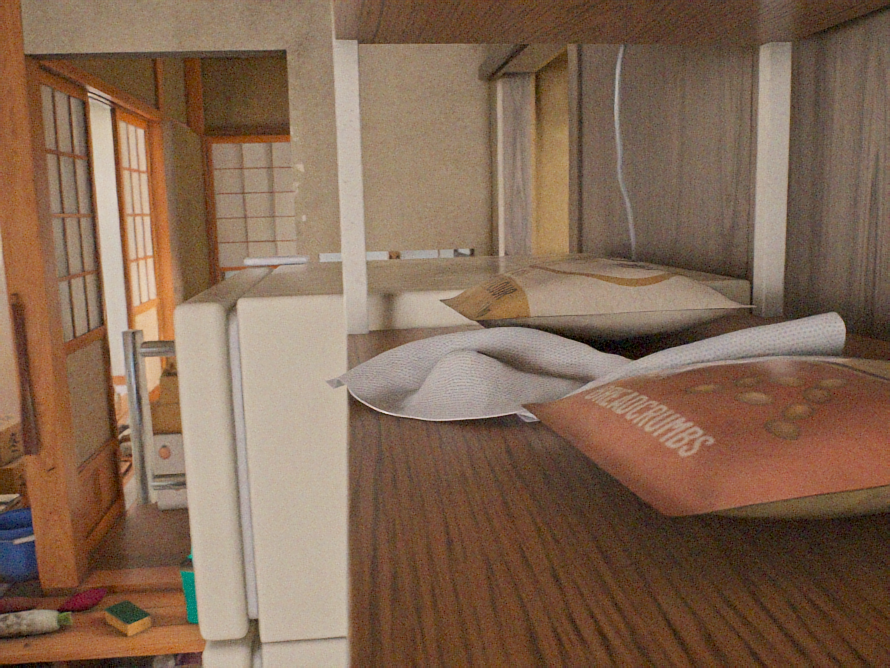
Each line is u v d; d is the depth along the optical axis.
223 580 0.826
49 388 2.586
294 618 0.841
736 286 0.840
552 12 0.612
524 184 2.533
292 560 0.831
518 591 0.232
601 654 0.198
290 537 0.827
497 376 0.441
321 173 2.583
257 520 0.820
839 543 0.257
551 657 0.197
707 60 0.972
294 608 0.840
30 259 2.517
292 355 0.798
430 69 2.570
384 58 2.549
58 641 2.405
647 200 1.195
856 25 0.683
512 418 0.425
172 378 3.363
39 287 2.533
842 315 0.727
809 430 0.250
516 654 0.199
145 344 0.817
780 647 0.197
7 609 2.560
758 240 0.778
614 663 0.193
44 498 2.640
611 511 0.291
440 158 2.618
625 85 1.263
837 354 0.370
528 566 0.248
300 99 2.539
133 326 3.829
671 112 1.090
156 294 4.352
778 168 0.756
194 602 2.482
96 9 2.426
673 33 0.695
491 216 2.668
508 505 0.300
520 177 2.528
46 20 2.414
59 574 2.686
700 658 0.194
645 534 0.270
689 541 0.263
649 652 0.198
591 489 0.315
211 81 5.081
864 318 0.678
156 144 4.275
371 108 2.568
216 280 5.282
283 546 0.827
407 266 1.172
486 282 0.638
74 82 2.971
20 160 2.467
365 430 0.408
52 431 2.609
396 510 0.298
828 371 0.293
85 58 2.537
